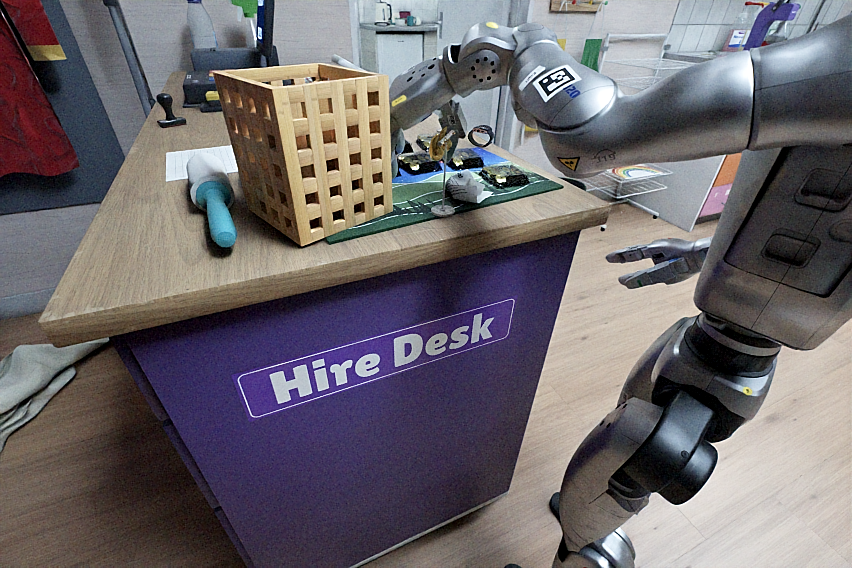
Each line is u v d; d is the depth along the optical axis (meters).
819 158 0.309
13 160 1.337
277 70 0.446
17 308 1.650
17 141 1.313
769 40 1.967
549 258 0.577
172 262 0.401
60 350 1.312
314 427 0.565
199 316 0.401
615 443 0.491
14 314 1.658
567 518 0.635
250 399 0.487
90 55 1.345
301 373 0.498
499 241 0.489
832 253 0.326
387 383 0.579
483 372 0.666
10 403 1.184
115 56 1.372
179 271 0.388
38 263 1.608
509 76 0.406
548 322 0.666
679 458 0.452
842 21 0.230
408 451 0.703
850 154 0.297
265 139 0.382
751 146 0.271
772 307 0.381
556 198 0.553
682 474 0.450
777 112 0.246
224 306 0.384
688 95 0.267
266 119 0.364
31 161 1.355
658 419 0.479
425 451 0.727
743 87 0.250
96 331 0.347
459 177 0.548
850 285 0.326
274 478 0.589
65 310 0.337
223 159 0.660
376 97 0.416
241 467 0.547
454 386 0.653
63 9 1.263
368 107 0.411
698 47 2.405
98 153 1.487
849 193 0.312
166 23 1.380
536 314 0.639
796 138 0.254
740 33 2.329
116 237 0.441
